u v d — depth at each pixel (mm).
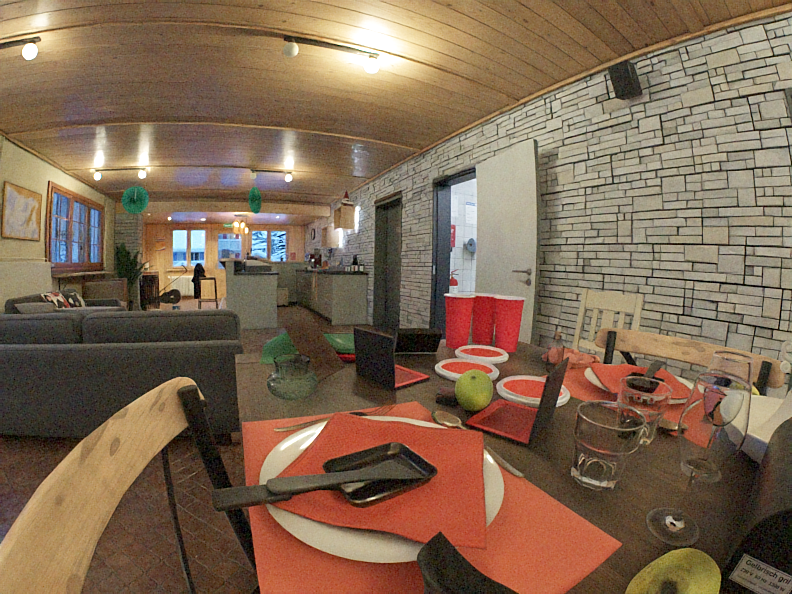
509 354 868
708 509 185
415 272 4165
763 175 792
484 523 227
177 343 1579
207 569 830
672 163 1279
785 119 592
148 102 2280
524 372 706
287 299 7949
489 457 335
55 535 128
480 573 191
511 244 2429
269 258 9894
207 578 791
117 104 2192
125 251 5677
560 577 176
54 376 1290
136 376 1464
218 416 1645
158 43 1527
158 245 8645
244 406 523
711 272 1155
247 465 354
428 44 1720
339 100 2589
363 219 5701
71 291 3348
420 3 1337
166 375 1524
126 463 246
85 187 4379
